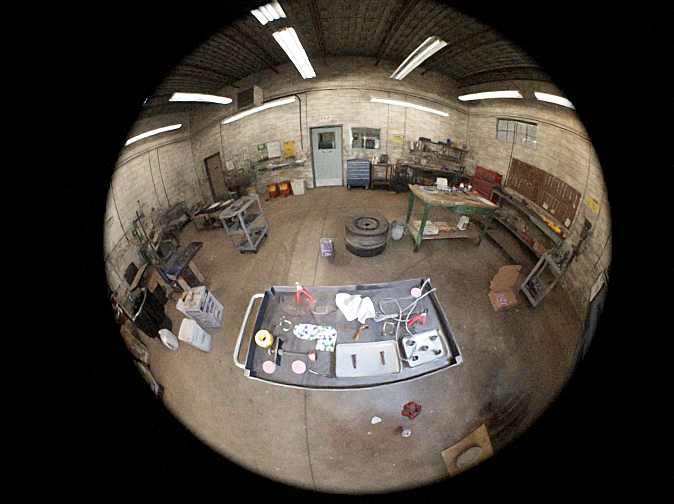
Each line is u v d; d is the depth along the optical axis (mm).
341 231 2614
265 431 332
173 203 2519
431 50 897
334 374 386
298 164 4289
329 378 372
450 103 3120
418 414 568
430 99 3127
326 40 1290
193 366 522
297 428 451
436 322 539
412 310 577
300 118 3357
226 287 1499
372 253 2029
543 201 1612
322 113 3393
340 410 646
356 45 1612
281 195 4256
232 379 646
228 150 3432
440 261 1999
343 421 564
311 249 2209
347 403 702
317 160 4426
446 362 388
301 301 632
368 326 535
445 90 2817
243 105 2167
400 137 4016
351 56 2167
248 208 3662
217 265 1802
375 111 3476
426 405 623
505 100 1501
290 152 3949
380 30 914
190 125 2107
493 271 1756
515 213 2634
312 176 4593
